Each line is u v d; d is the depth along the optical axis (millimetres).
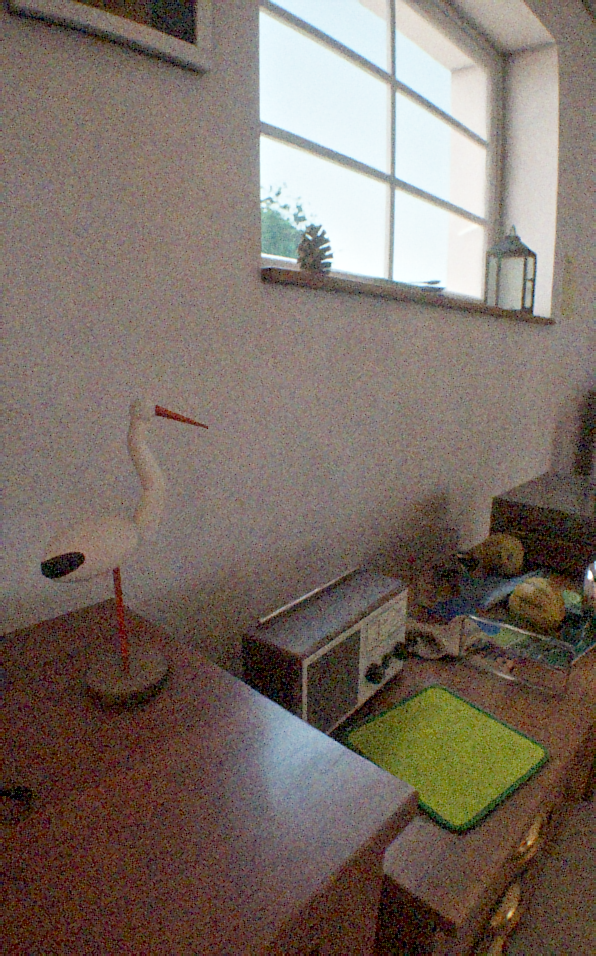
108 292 693
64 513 705
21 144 574
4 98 546
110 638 500
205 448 859
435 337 1325
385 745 626
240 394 892
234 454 906
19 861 262
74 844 276
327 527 1136
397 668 760
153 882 255
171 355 782
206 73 728
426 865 467
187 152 735
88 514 730
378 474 1245
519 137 1837
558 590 863
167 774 332
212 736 369
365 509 1231
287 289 928
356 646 649
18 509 658
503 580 1027
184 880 257
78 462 707
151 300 742
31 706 396
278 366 945
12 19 524
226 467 898
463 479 1588
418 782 566
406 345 1234
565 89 1750
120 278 702
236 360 873
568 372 2180
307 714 587
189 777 330
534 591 860
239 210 822
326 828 292
